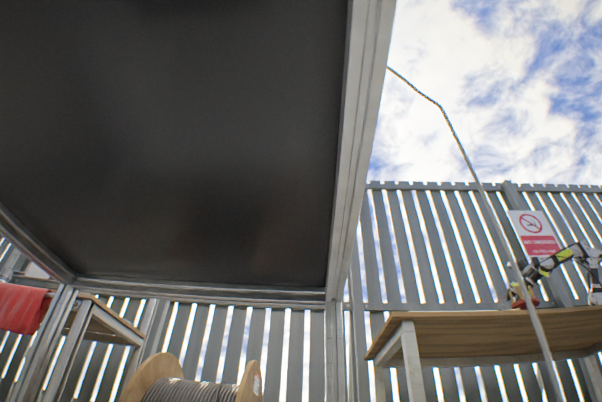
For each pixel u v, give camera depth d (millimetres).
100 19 350
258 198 597
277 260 778
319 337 1702
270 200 599
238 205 618
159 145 507
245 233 693
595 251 1331
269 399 1501
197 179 566
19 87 426
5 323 979
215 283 905
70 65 399
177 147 509
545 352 213
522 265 1496
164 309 1767
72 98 441
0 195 649
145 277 919
